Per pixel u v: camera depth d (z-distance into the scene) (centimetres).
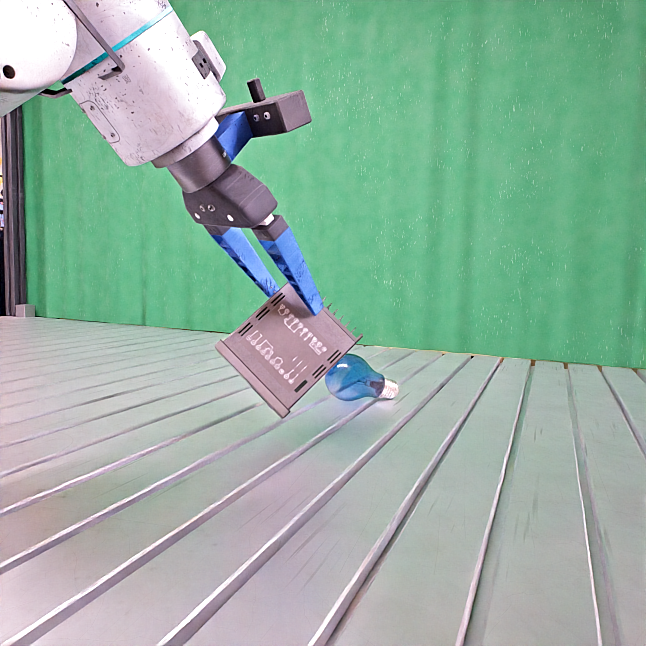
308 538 33.2
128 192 147.0
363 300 123.3
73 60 36.0
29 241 163.7
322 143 123.5
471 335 114.8
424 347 118.1
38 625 24.7
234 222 45.2
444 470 45.5
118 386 73.1
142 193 145.4
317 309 52.0
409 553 31.8
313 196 125.9
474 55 109.5
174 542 33.6
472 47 109.4
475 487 42.1
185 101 38.7
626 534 35.1
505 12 106.7
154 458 46.2
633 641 24.7
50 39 30.9
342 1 118.9
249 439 53.4
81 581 27.9
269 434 53.9
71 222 156.1
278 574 29.2
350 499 39.1
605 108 101.3
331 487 41.7
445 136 113.4
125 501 37.9
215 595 27.3
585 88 102.0
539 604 27.2
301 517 36.7
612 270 102.4
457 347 115.3
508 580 29.3
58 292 160.7
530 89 105.8
